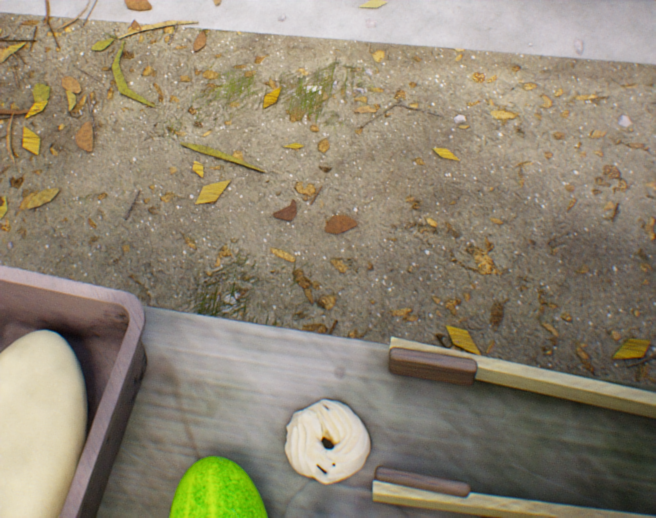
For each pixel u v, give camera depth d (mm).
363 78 1704
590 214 1473
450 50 1719
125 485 504
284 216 1541
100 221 1583
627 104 1594
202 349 547
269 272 1482
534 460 486
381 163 1583
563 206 1488
